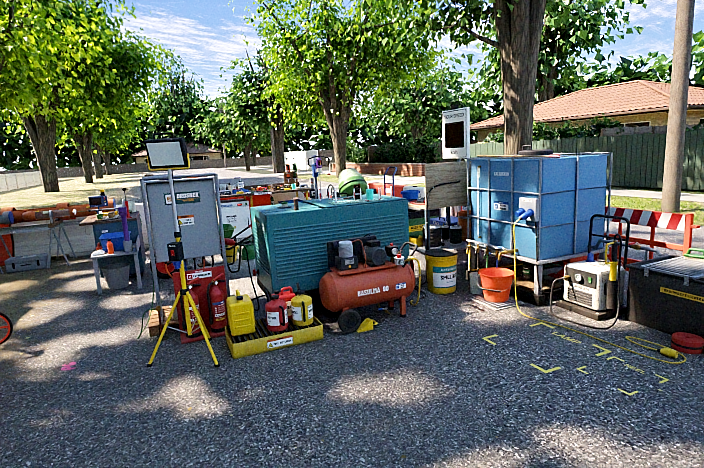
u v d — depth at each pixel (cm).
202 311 377.2
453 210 689.2
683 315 316.4
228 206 741.6
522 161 397.0
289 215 381.1
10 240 690.1
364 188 652.3
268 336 333.5
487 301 409.5
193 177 390.3
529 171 390.9
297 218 384.4
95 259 495.4
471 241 464.3
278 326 339.5
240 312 332.6
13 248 695.1
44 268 651.0
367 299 368.3
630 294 351.4
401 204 424.3
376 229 417.2
